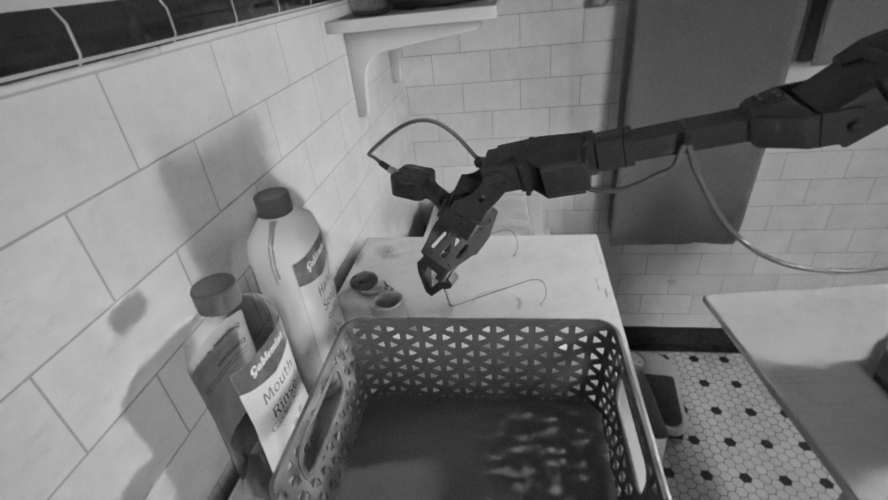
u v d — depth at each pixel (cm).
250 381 37.8
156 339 40.9
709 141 43.1
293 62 66.1
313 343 50.7
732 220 122.4
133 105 38.7
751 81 105.9
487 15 72.6
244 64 54.3
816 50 102.4
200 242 46.6
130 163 38.3
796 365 56.8
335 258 80.5
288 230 45.7
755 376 150.6
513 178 50.5
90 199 34.7
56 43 30.8
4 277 28.9
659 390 142.8
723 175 117.4
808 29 106.4
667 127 45.7
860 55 39.5
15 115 29.6
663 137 44.1
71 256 33.2
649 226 127.2
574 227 145.2
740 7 99.5
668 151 44.6
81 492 33.8
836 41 101.3
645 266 148.7
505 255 78.0
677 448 132.0
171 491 42.5
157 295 41.0
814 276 142.2
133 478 38.3
